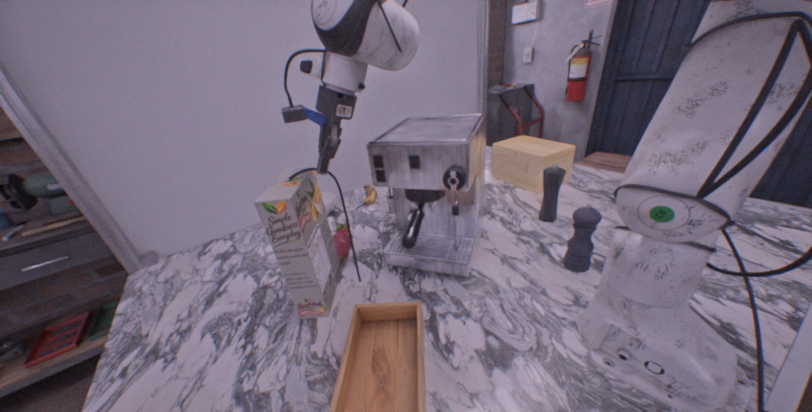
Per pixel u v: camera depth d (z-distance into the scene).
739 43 0.293
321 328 0.667
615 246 0.470
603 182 1.134
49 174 1.553
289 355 0.614
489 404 0.484
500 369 0.533
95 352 1.661
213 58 0.927
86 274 1.977
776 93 0.291
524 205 1.051
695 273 0.415
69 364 1.616
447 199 0.791
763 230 0.785
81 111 0.817
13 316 1.861
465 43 1.436
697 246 0.415
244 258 0.966
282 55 1.027
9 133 1.522
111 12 0.787
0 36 0.706
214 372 0.601
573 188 1.120
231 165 1.057
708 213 0.309
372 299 0.729
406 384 0.519
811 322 0.552
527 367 0.530
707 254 0.413
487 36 1.446
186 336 0.696
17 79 0.743
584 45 2.655
